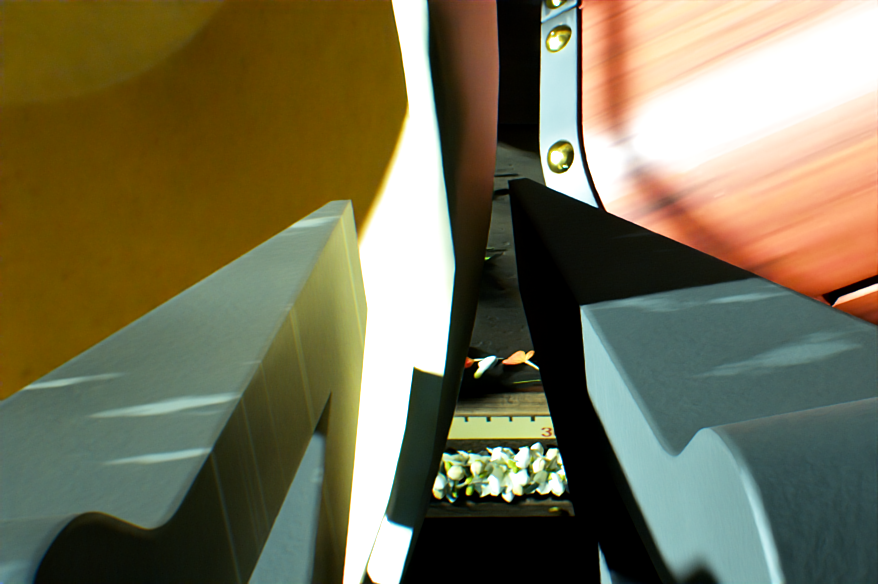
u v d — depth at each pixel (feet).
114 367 0.331
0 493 0.280
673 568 0.282
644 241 0.380
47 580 0.214
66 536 0.221
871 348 0.307
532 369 2.478
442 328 0.339
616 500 0.375
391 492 0.360
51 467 0.288
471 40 0.344
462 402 2.511
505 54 1.852
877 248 1.299
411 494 0.357
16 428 0.305
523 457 2.553
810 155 1.270
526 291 0.438
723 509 0.234
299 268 0.383
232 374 0.323
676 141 1.314
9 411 0.313
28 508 0.274
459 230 0.335
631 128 1.336
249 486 0.315
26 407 0.314
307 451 0.384
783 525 0.214
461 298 0.346
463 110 0.334
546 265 0.388
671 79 1.328
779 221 1.304
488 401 2.514
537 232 0.395
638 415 0.293
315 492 0.377
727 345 0.315
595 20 1.415
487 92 0.367
